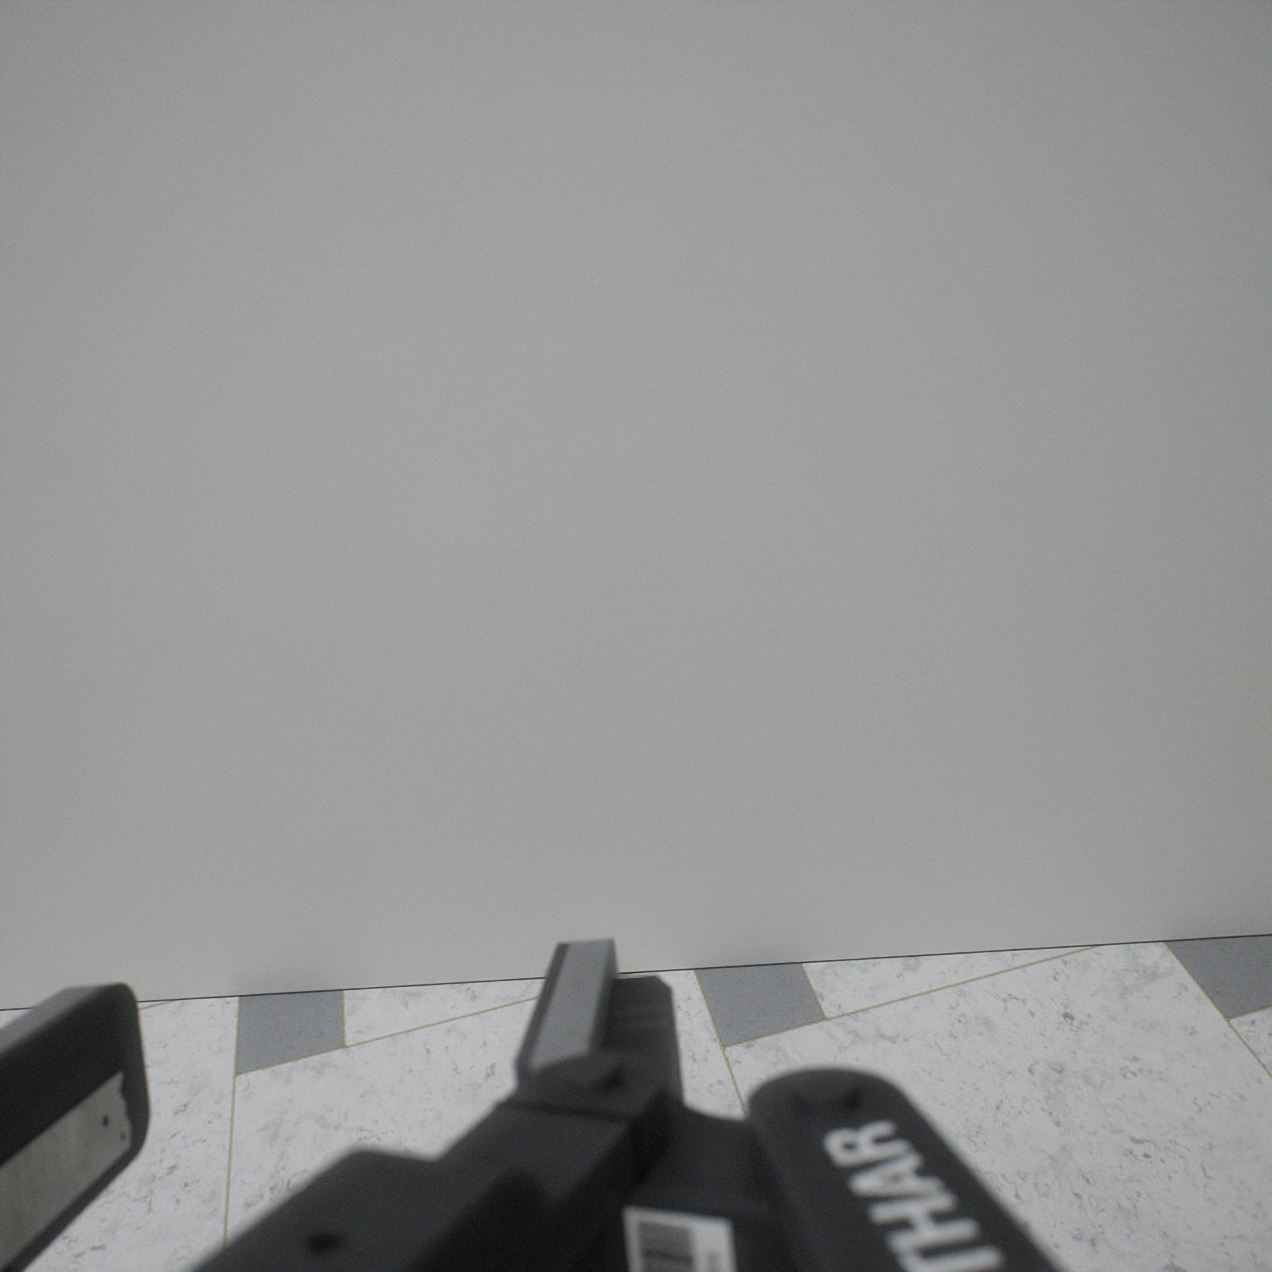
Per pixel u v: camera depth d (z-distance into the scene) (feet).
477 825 0.964
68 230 0.640
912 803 0.955
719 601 0.815
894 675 0.863
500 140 0.612
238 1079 1.042
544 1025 0.328
